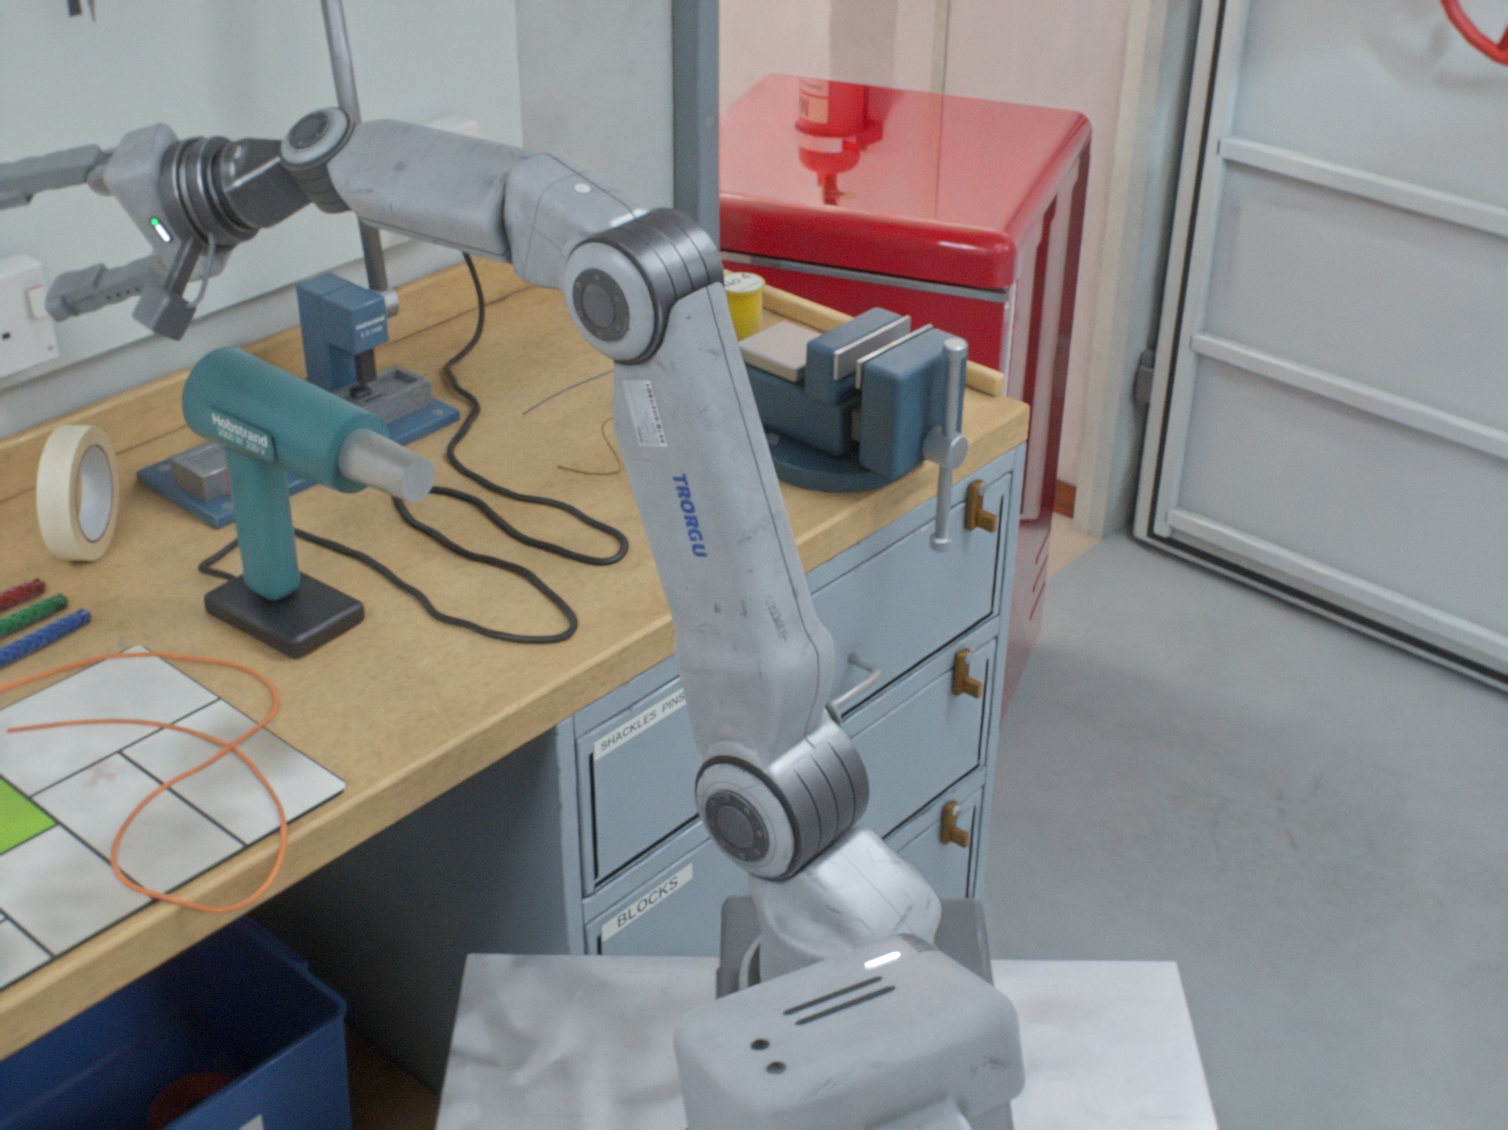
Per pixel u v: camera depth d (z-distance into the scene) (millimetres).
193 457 1692
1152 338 3257
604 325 993
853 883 1087
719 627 1049
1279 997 2461
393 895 1795
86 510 1634
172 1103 1846
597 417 1836
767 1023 590
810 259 2356
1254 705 2986
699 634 1063
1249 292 3013
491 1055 1411
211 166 1192
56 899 1261
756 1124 558
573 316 1011
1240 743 2905
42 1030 1216
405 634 1528
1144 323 3216
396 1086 1903
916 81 3306
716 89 2158
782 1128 556
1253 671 3063
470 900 1699
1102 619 3183
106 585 1583
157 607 1556
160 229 1162
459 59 1894
